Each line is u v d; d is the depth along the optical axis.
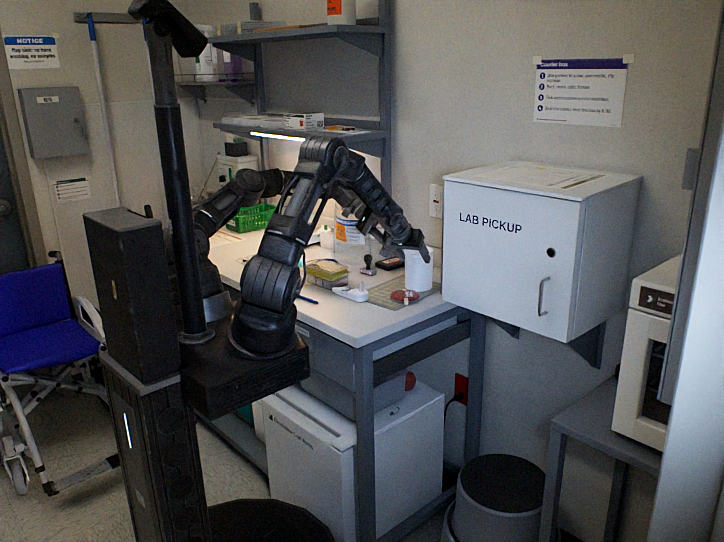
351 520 1.872
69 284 2.925
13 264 2.817
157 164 3.081
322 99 2.372
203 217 1.556
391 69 2.055
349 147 1.995
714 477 0.460
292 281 1.218
